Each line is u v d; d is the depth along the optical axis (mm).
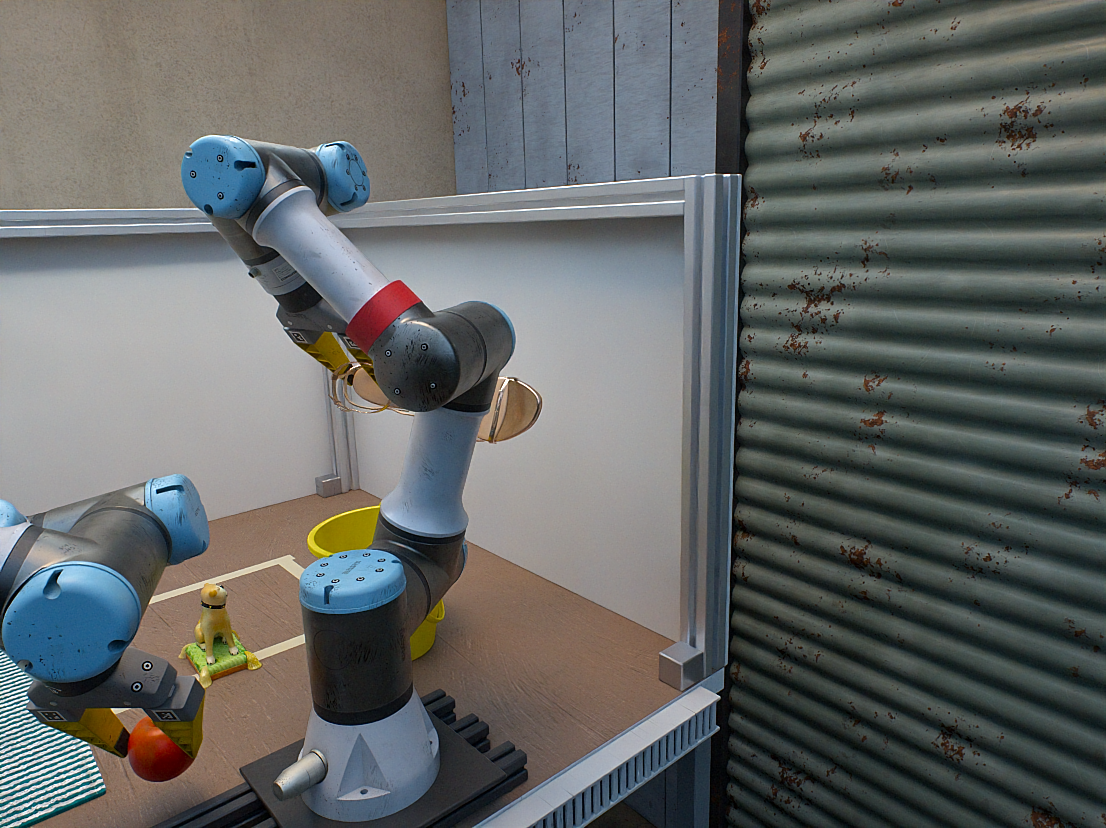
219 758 798
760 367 1346
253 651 1001
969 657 1144
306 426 1562
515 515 1212
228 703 891
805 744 1409
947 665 1180
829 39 1156
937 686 1189
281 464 1539
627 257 939
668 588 986
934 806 1228
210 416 1433
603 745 804
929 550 1162
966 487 1103
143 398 1352
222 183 594
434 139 1976
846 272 1195
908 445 1165
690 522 885
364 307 606
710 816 1610
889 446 1197
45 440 1265
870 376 1198
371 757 660
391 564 676
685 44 1387
